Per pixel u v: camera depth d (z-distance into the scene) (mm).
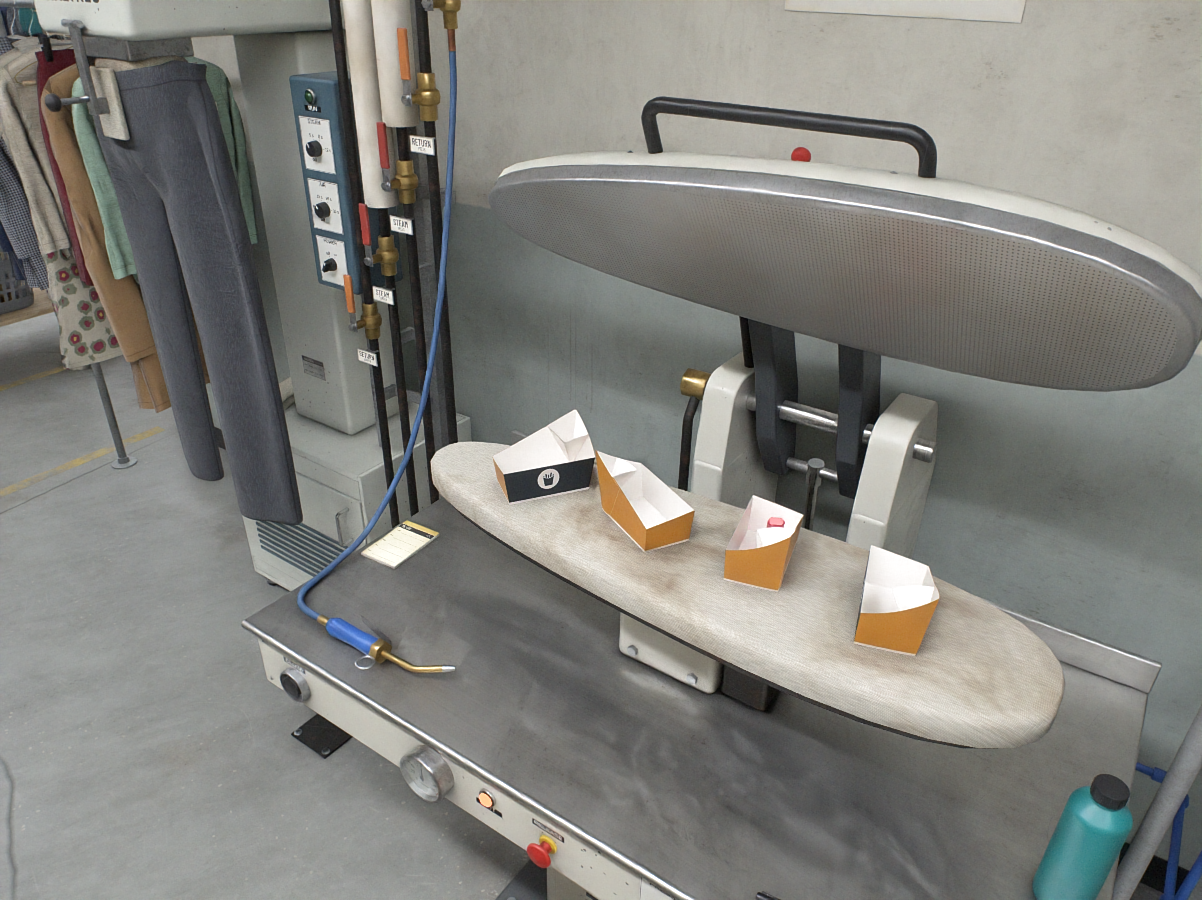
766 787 1199
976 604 1211
